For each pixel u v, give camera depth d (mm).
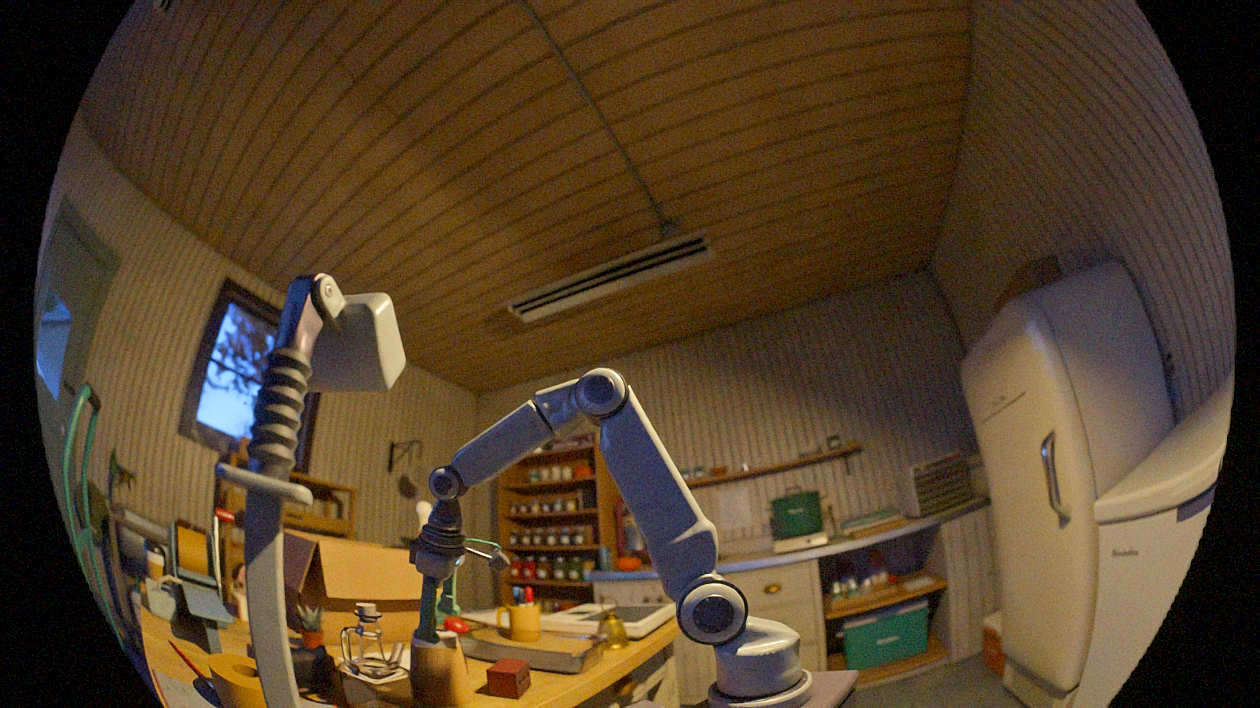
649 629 808
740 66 1309
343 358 237
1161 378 358
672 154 1703
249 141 1129
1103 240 666
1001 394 916
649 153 1688
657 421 3062
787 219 2113
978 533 1340
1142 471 290
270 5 641
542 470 2964
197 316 1439
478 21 1048
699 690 1582
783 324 2950
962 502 1557
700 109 1492
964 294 2079
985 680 731
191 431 1248
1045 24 475
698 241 1910
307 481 1767
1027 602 610
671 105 1471
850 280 2698
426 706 329
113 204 642
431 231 1950
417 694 347
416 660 381
